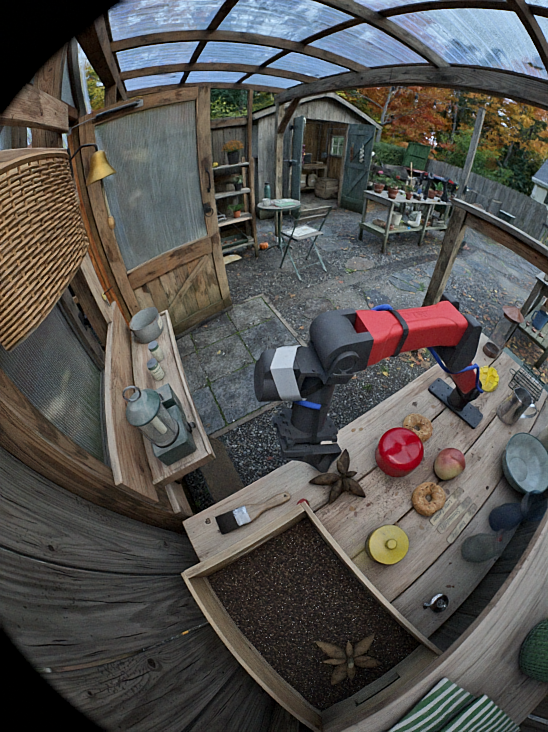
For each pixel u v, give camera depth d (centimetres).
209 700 11.6
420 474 60.4
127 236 111.5
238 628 27.9
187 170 115.4
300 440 37.7
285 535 41.9
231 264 286.0
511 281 362.3
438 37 44.3
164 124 78.7
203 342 195.6
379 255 334.9
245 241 278.5
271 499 51.7
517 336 255.8
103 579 16.4
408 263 330.5
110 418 35.3
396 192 278.1
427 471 61.1
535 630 10.4
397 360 205.8
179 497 52.0
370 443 65.0
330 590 36.0
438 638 34.8
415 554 47.2
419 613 37.8
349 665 22.5
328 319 32.3
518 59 34.9
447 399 75.2
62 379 43.4
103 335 58.0
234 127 184.5
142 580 25.2
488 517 53.0
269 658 24.7
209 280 189.6
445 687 8.2
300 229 254.7
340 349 29.9
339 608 33.6
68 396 44.7
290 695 18.0
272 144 305.7
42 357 34.4
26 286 9.8
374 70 94.8
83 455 22.8
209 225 157.0
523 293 341.3
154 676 9.0
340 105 300.9
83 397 54.1
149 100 57.2
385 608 32.2
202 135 102.9
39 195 7.7
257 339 203.8
